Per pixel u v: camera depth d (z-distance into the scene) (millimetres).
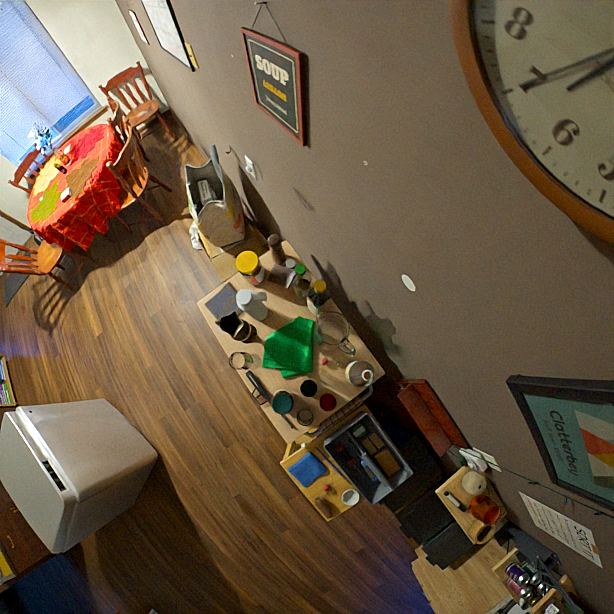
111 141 1390
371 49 207
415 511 1118
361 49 217
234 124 816
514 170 181
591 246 145
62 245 1518
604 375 177
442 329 504
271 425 1718
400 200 378
